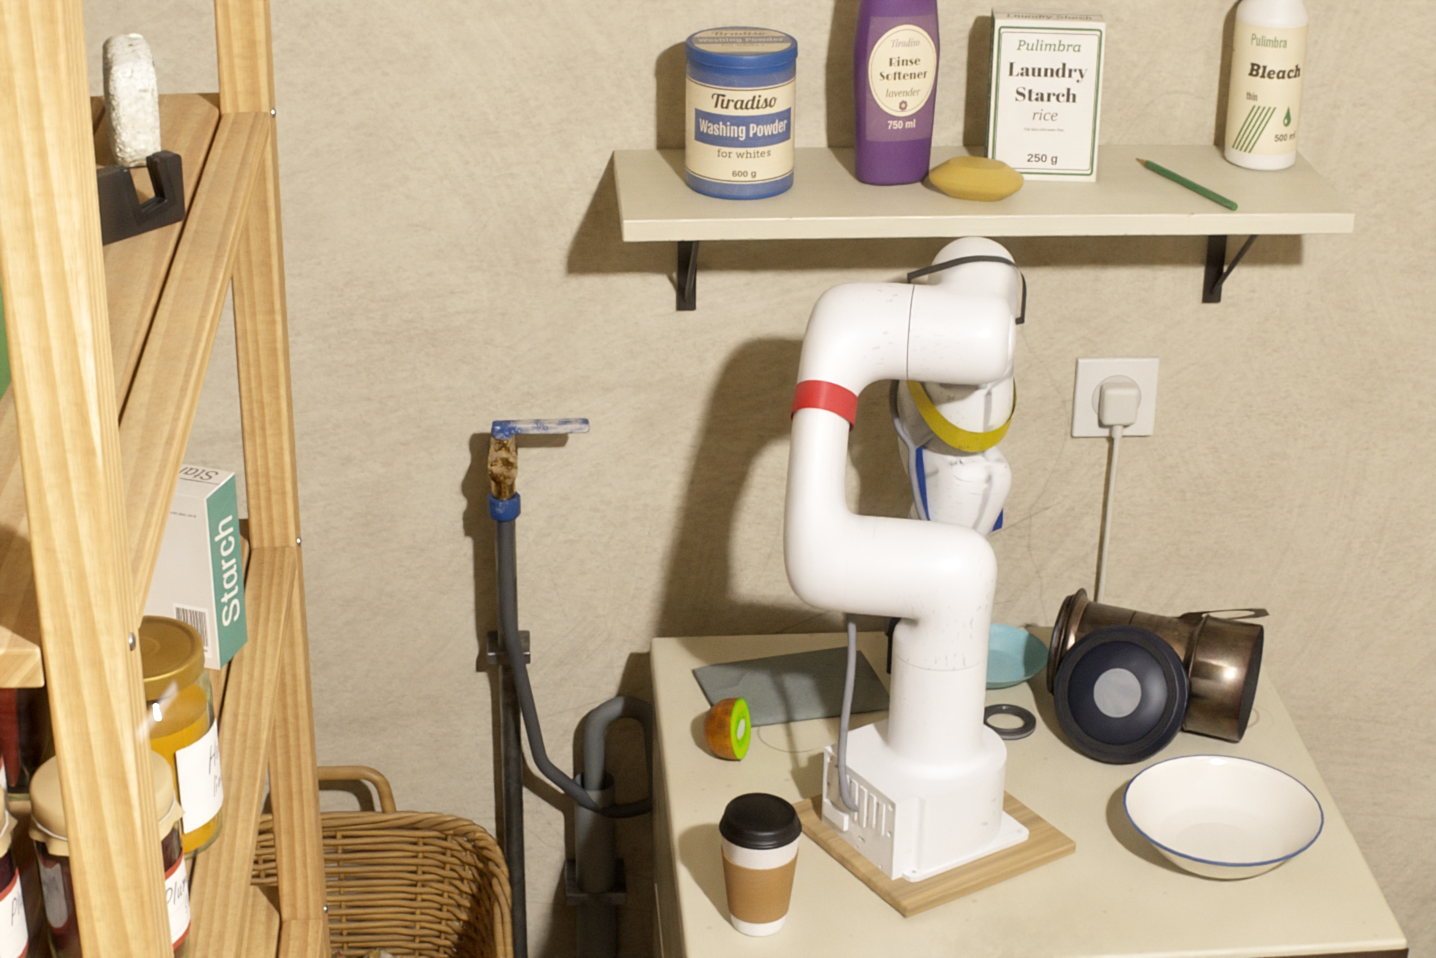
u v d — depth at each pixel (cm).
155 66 231.4
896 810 208.2
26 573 104.1
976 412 223.3
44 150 89.6
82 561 96.7
